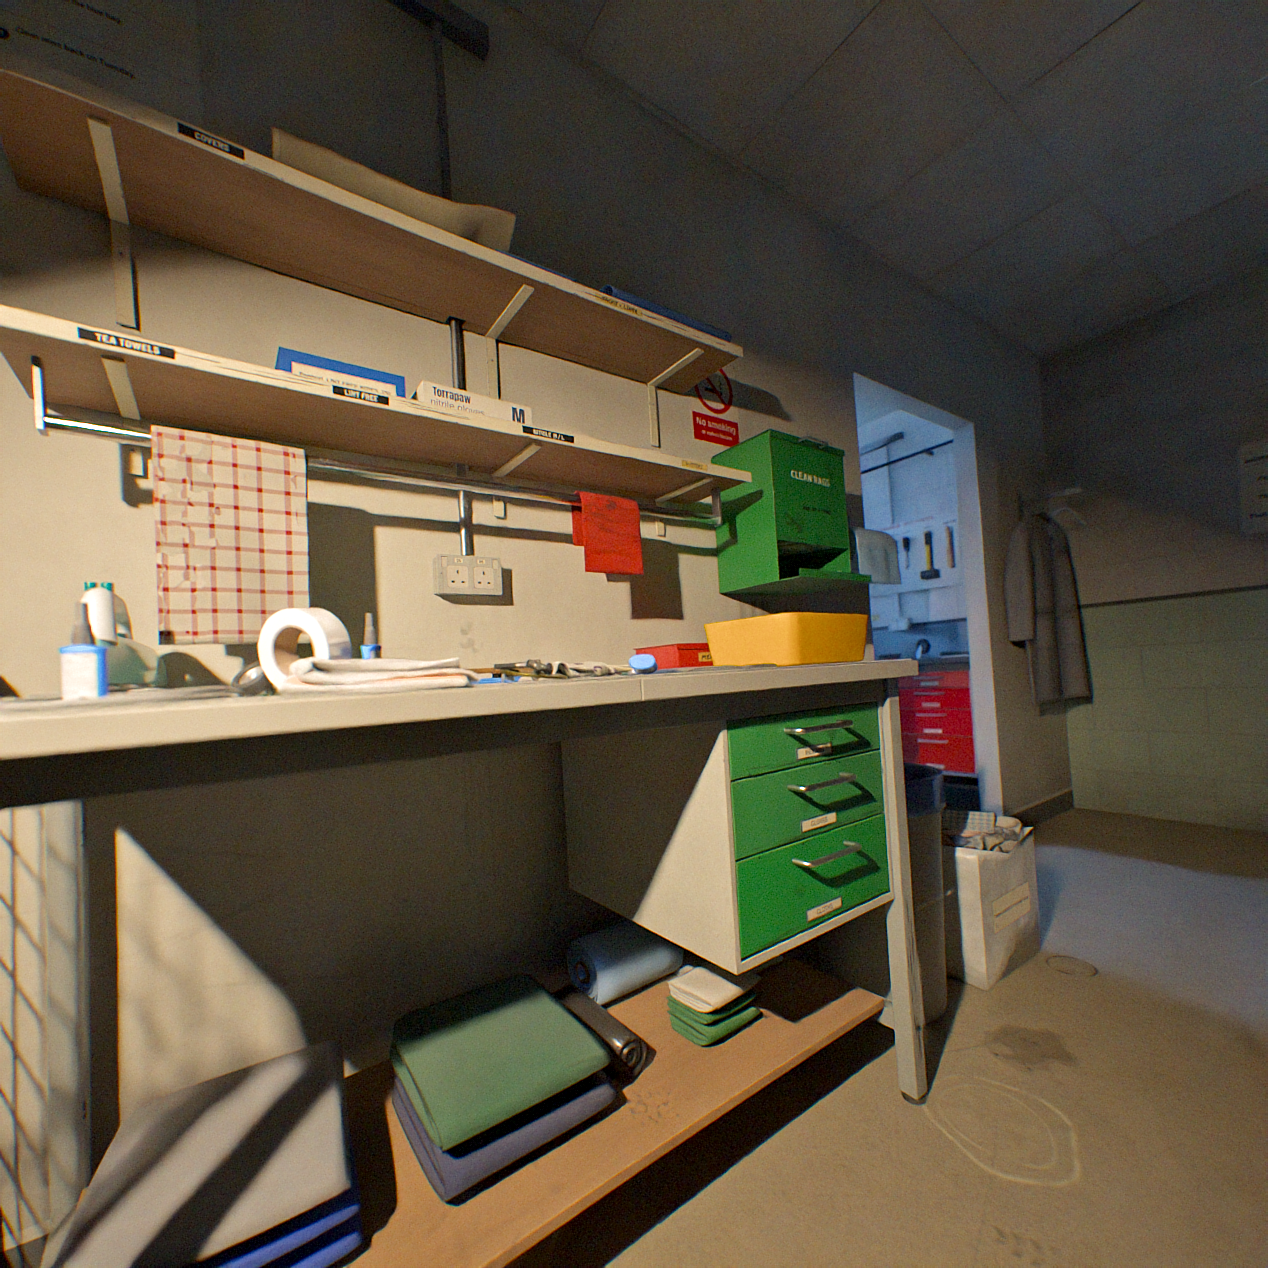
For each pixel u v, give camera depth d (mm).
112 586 793
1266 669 2745
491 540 1401
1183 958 1698
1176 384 2965
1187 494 2940
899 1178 1028
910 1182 1020
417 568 1297
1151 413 3041
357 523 1230
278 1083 897
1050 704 3252
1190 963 1671
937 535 3909
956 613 3849
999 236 2405
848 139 1921
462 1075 907
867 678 1119
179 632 905
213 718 529
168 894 1017
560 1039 983
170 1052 1009
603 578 1580
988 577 2903
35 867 929
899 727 1227
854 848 1076
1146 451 3059
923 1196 994
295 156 967
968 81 1767
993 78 1765
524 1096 876
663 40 1595
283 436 1129
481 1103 856
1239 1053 1305
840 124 1868
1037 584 2954
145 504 1031
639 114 1750
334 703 587
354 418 1072
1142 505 3076
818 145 1935
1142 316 3057
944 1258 894
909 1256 899
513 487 1256
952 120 1886
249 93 1166
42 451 962
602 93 1674
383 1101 1021
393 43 1336
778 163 1991
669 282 1782
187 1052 1022
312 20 1241
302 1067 931
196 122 1109
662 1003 1271
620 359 1559
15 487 941
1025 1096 1202
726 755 956
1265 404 2731
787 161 1985
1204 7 1606
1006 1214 958
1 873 908
